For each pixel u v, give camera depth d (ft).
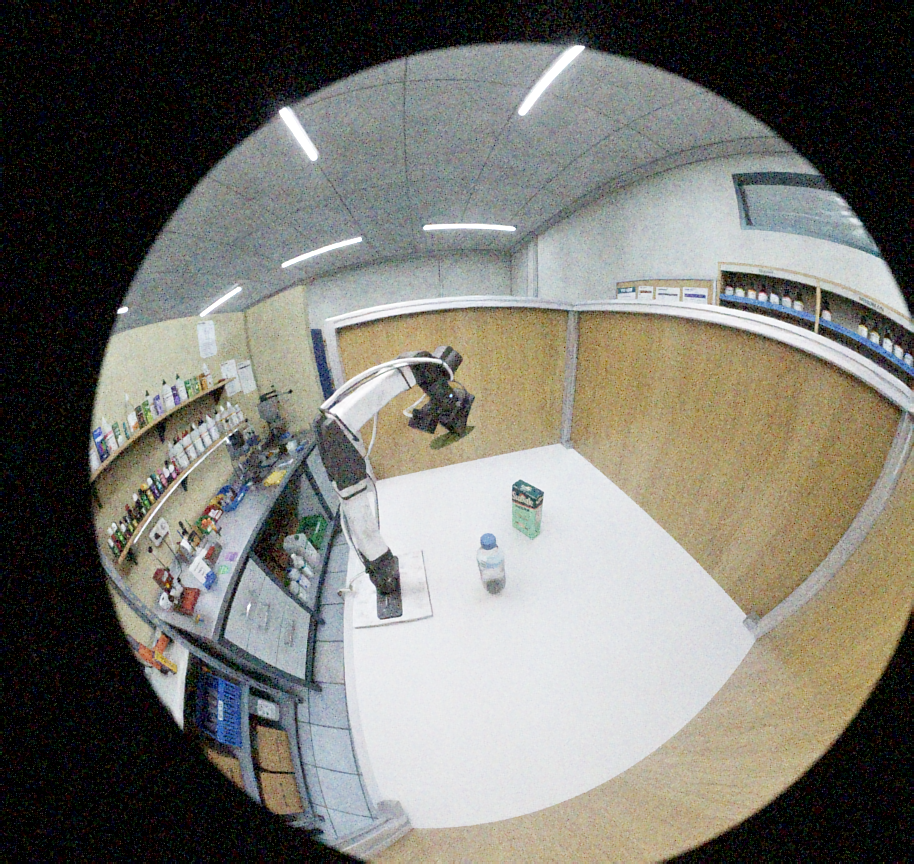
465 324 2.604
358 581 1.772
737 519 1.461
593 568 2.032
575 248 5.775
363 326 2.137
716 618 1.348
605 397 2.925
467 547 2.277
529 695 1.118
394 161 1.806
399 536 2.355
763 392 1.075
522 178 3.324
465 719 0.948
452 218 5.648
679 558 1.999
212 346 2.017
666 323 1.740
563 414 3.795
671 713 0.799
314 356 4.960
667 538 2.247
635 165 1.944
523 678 1.231
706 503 1.787
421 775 0.515
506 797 0.433
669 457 2.162
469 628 1.568
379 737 0.699
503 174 3.119
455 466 3.535
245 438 3.729
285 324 3.856
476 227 6.741
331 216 3.071
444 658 1.337
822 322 0.835
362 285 8.788
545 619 1.637
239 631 1.205
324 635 3.229
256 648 1.352
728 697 0.609
